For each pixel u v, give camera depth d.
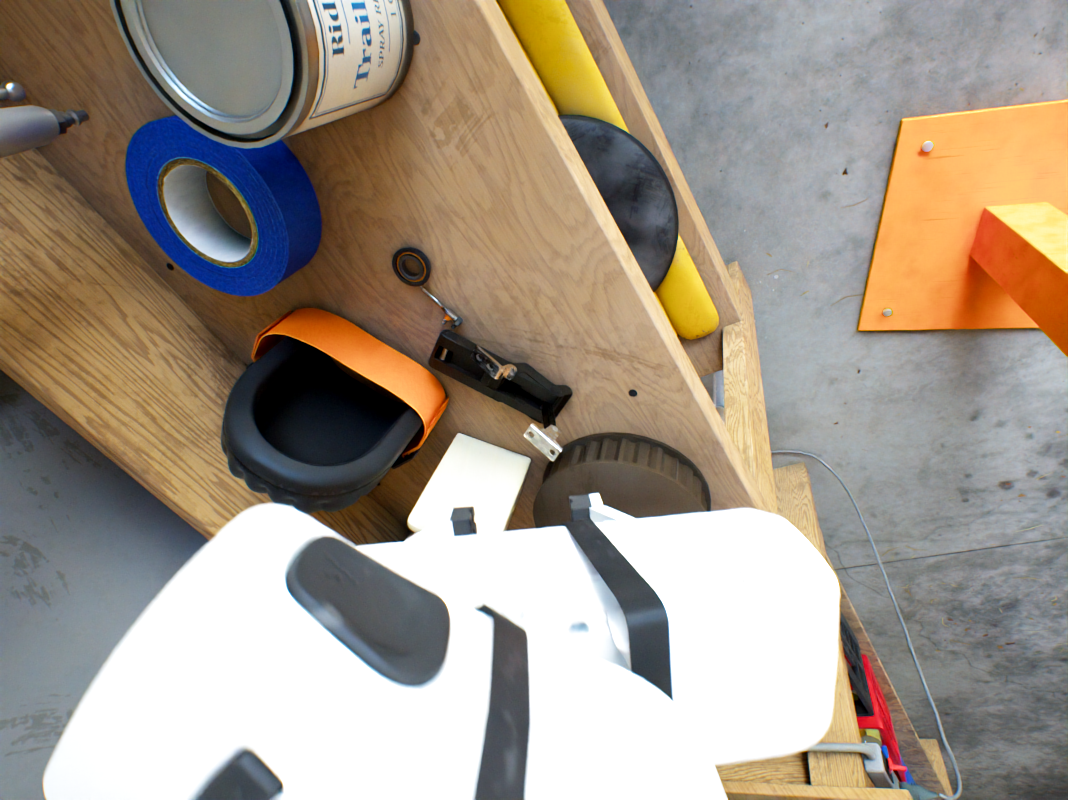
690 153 1.146
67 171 0.499
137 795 0.087
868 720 1.401
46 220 0.480
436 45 0.359
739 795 0.992
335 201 0.448
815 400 1.422
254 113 0.293
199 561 0.085
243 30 0.269
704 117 1.100
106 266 0.509
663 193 0.882
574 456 0.525
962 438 1.381
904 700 2.105
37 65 0.442
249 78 0.283
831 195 1.127
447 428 0.576
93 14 0.405
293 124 0.289
